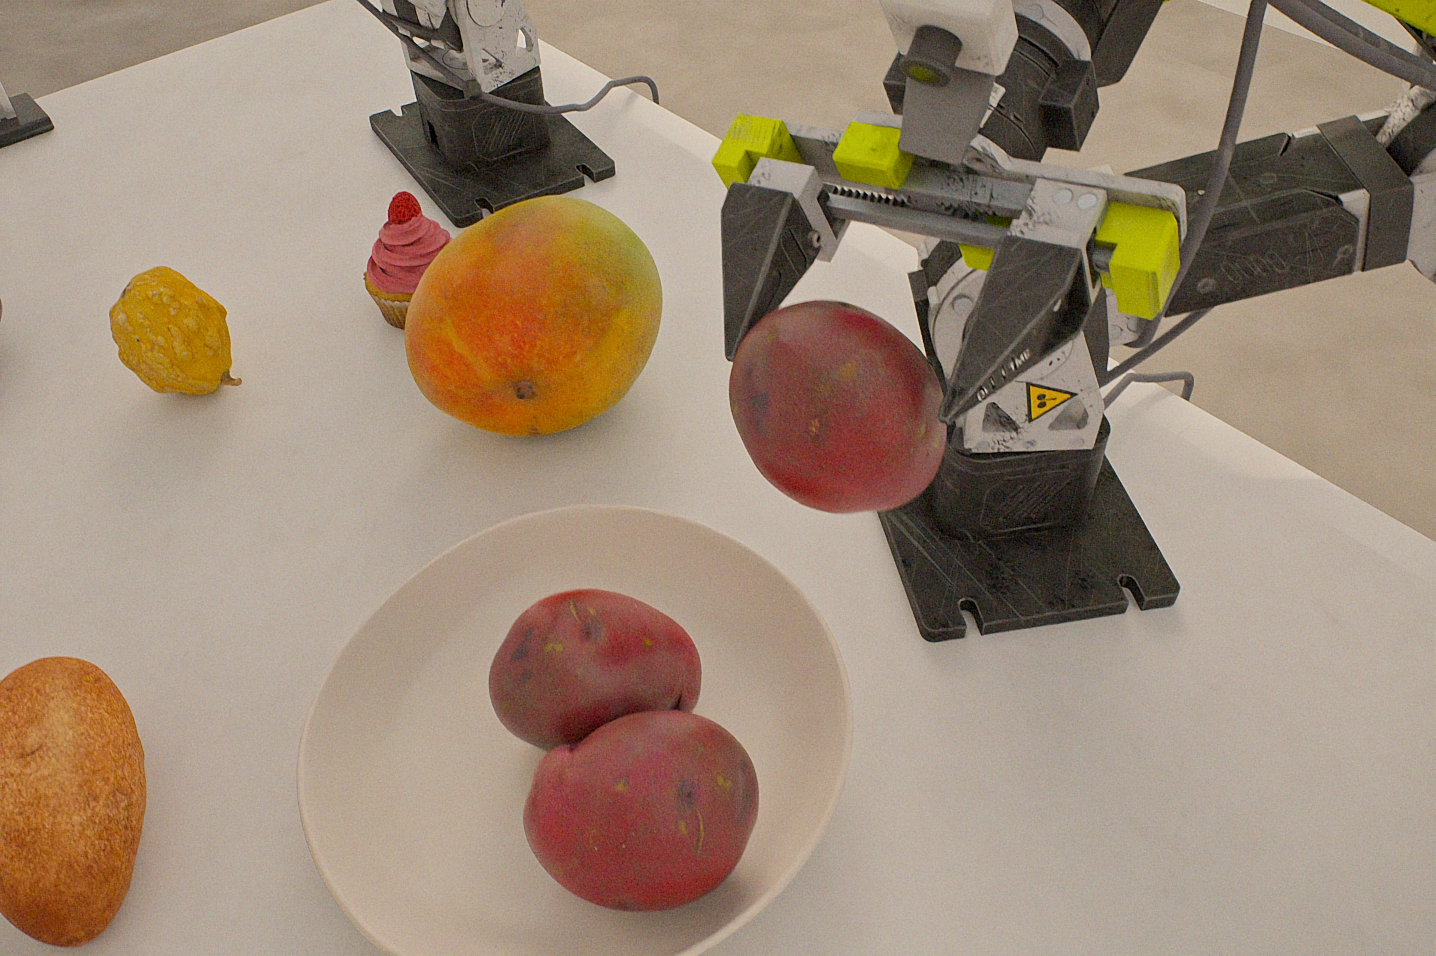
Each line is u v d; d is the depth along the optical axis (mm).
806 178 406
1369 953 438
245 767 511
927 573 565
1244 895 456
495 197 820
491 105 819
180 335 649
